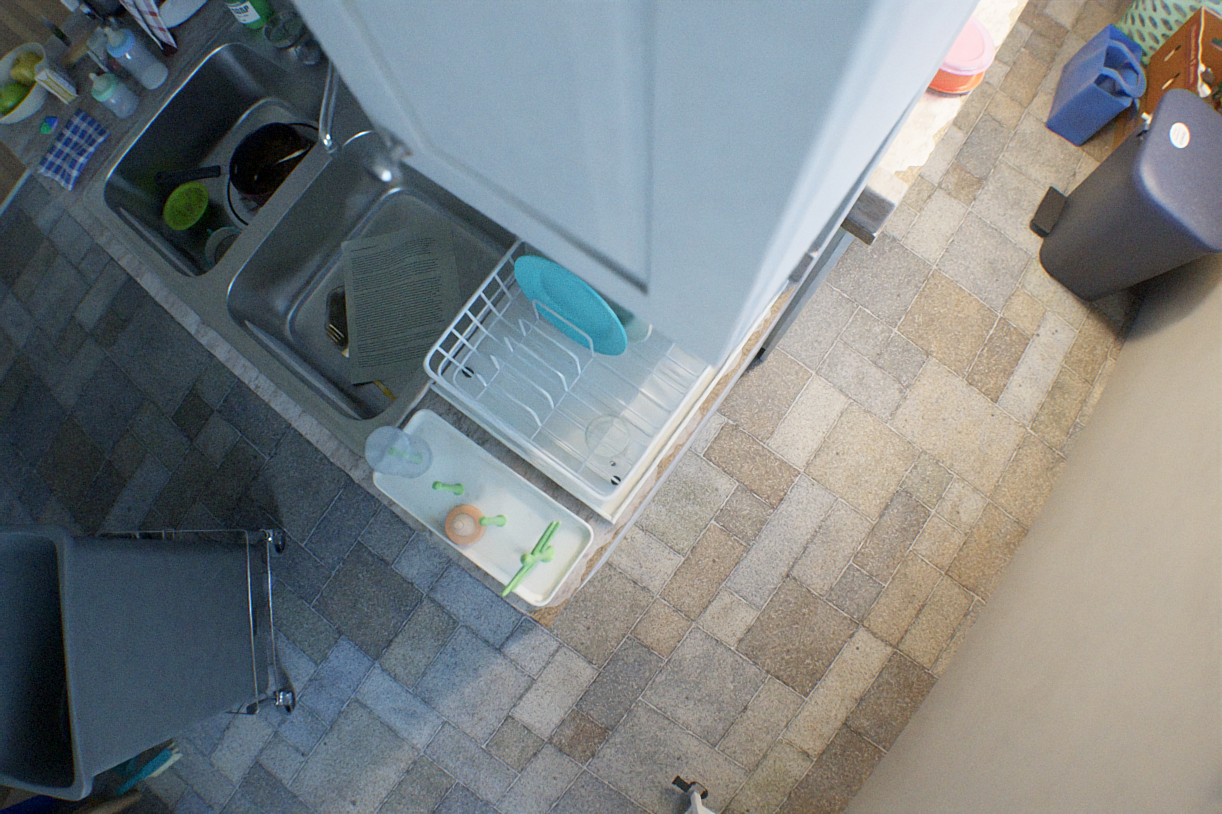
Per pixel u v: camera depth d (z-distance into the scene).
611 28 0.191
